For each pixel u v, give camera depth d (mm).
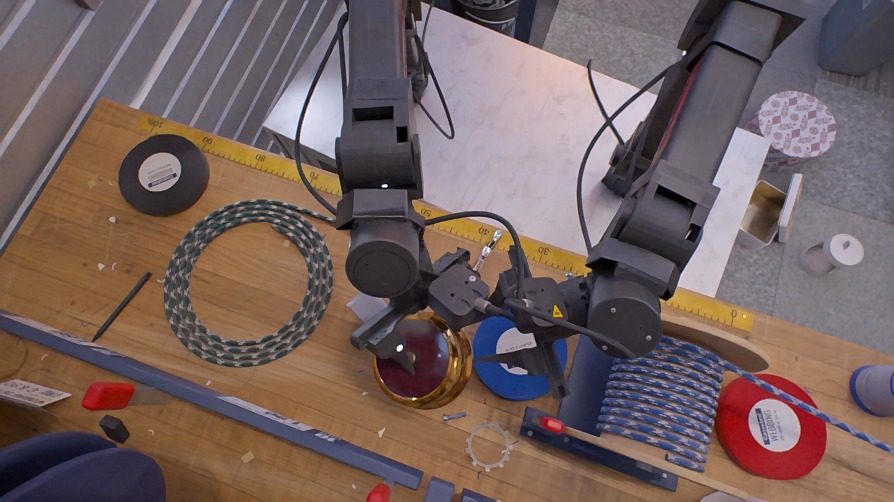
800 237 1740
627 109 953
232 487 723
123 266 818
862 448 721
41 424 752
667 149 473
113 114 897
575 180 914
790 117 1725
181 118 1149
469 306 470
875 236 1736
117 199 851
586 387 745
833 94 1892
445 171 924
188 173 835
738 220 887
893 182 1789
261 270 812
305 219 828
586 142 935
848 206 1768
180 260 812
